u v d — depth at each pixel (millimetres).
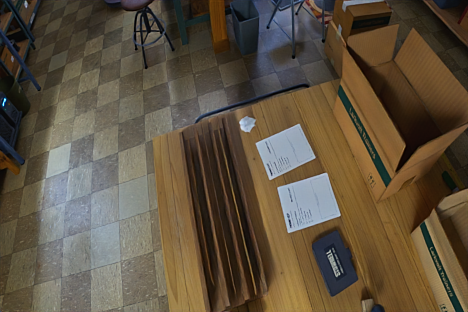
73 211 1733
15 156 1880
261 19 2553
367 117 632
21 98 2154
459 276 446
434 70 616
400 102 742
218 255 605
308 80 2133
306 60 2243
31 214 1738
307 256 626
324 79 2128
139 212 1705
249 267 608
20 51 2535
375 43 685
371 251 614
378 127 586
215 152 735
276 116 828
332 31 2065
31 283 1499
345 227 650
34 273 1530
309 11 2579
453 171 688
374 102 567
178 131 829
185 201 718
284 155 760
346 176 716
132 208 1721
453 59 2172
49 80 2436
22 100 2168
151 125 2035
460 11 2163
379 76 770
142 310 1416
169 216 701
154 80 2265
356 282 584
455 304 482
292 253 633
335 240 622
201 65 2301
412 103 692
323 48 2305
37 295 1463
